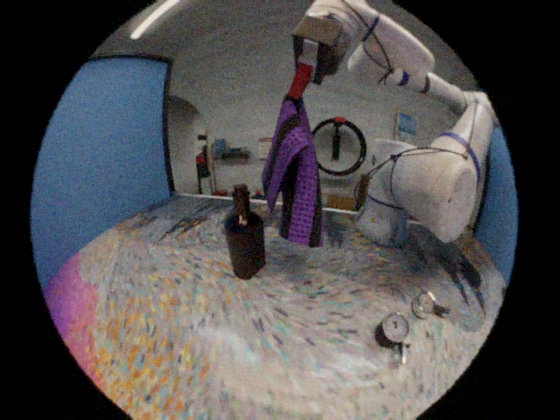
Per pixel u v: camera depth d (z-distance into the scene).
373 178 0.363
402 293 0.205
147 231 0.425
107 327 0.098
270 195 0.226
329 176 1.994
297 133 0.159
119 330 0.110
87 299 0.112
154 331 0.144
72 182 0.183
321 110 1.584
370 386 0.075
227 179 2.506
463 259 0.206
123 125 0.381
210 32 0.598
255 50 0.974
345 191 1.988
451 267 0.207
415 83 0.160
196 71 1.208
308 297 0.238
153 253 0.324
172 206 0.643
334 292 0.242
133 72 0.256
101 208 0.372
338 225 0.468
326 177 2.012
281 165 0.179
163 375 0.083
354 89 1.209
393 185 0.271
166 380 0.077
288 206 0.198
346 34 0.083
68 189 0.164
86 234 0.286
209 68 1.200
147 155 0.588
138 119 0.452
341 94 1.340
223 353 0.143
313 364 0.130
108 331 0.092
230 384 0.102
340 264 0.308
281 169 0.180
